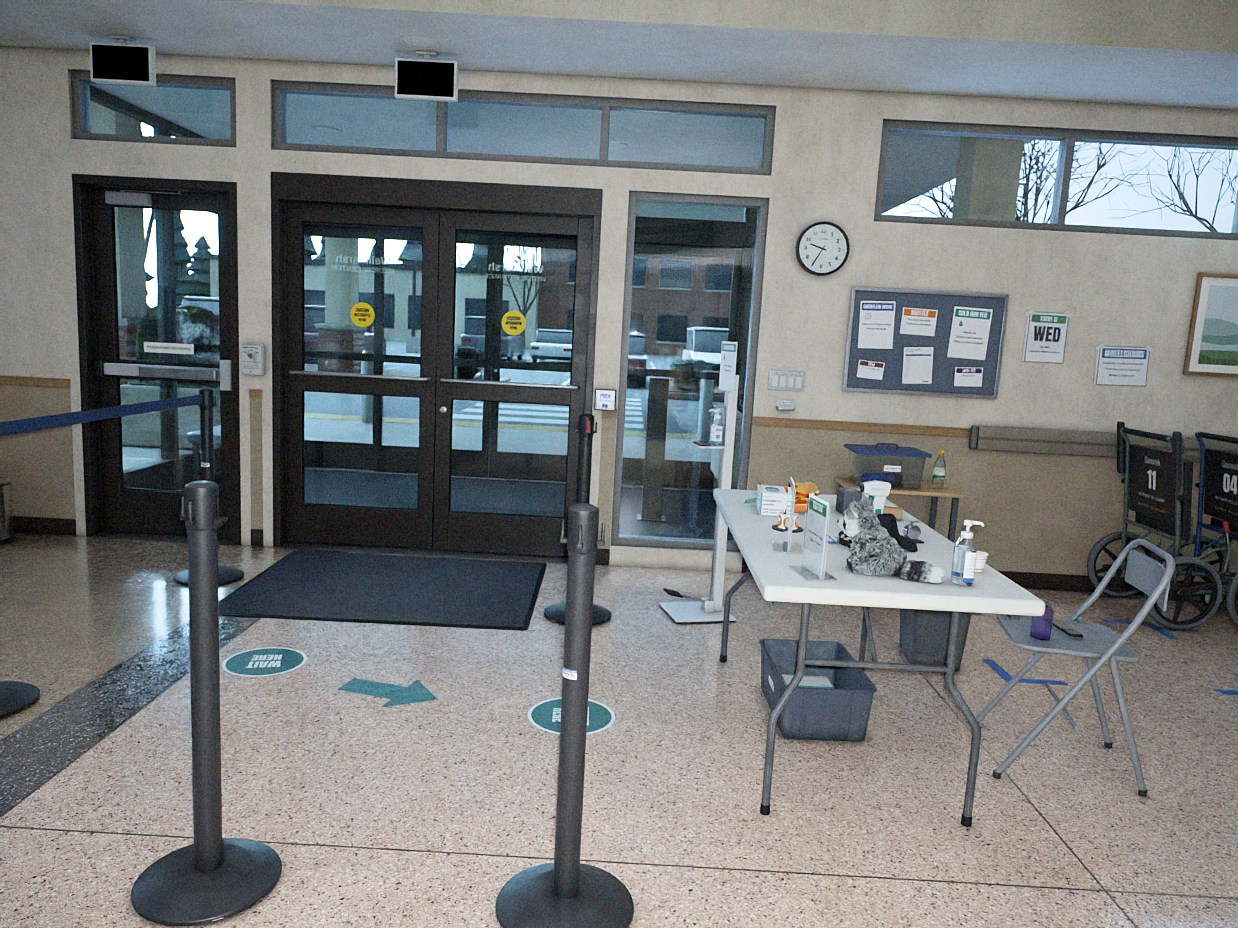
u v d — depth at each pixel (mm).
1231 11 3929
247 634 3817
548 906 2054
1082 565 5235
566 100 4911
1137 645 4314
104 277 5165
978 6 3943
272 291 5065
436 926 2031
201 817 2084
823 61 4387
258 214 5005
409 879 2197
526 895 2096
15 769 2614
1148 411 5095
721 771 2832
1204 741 3254
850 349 5056
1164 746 3193
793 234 4976
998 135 4936
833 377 5093
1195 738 3276
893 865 2368
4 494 5008
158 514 5374
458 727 3042
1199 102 4733
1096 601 5060
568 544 1965
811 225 4924
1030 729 3277
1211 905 2267
